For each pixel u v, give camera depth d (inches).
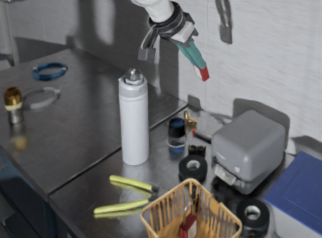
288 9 34.47
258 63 38.19
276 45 36.23
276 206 26.82
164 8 24.39
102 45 58.04
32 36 75.59
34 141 38.40
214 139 32.91
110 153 37.09
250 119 35.40
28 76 52.35
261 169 32.15
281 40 35.72
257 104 39.47
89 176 33.82
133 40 52.15
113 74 53.89
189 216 27.15
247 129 33.80
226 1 39.26
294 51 35.01
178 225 28.84
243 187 31.23
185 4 43.54
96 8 56.87
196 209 30.59
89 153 36.89
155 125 42.13
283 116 37.51
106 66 56.41
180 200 29.27
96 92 48.66
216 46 41.65
